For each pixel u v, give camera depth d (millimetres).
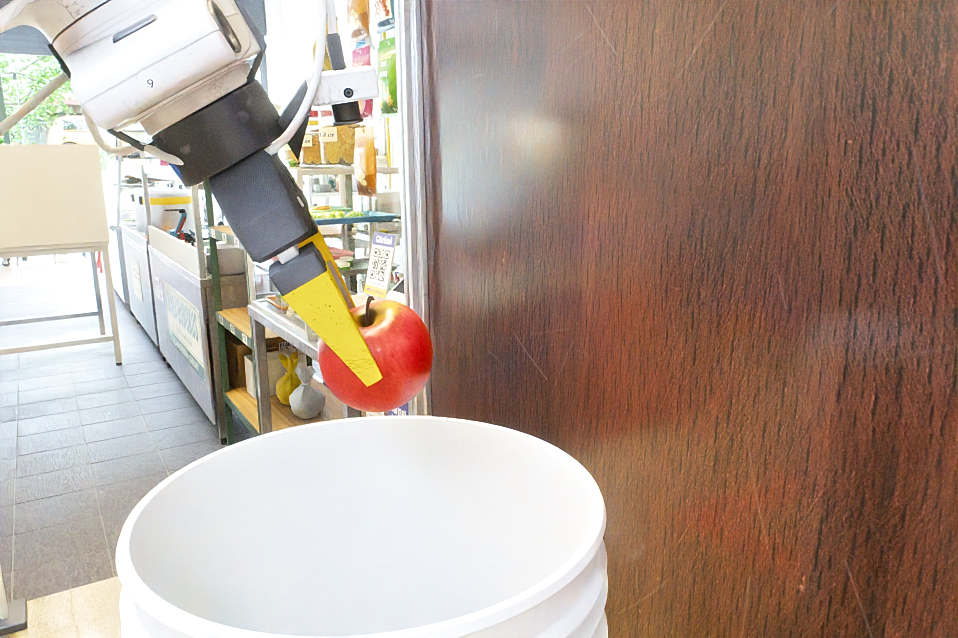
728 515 699
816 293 590
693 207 688
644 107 725
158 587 482
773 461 647
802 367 610
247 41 346
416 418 621
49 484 3239
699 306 697
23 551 2684
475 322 1061
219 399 3611
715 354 688
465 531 628
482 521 618
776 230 615
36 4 314
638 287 764
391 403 432
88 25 320
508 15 899
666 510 770
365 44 6288
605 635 471
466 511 624
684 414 731
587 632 418
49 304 7321
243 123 361
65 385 4673
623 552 839
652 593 806
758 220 629
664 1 687
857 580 591
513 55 900
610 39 754
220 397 3612
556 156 853
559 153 848
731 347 670
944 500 525
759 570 675
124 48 293
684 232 701
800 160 588
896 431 548
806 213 589
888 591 570
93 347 5620
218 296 3442
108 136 7066
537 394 948
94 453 3578
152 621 380
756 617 685
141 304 5653
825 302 585
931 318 517
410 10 1082
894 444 551
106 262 4957
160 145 365
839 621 610
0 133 350
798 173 591
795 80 583
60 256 10317
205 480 540
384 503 636
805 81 576
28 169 4610
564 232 858
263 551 593
